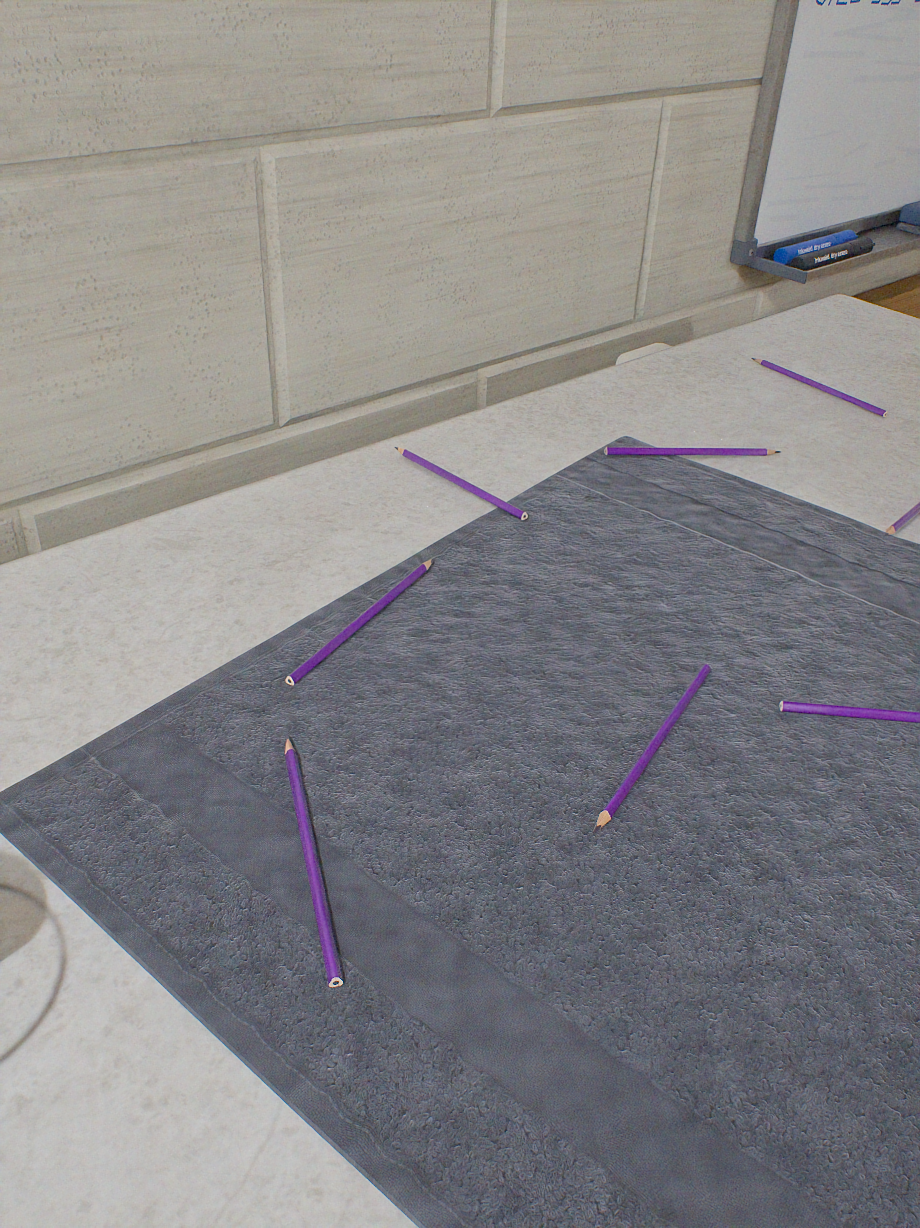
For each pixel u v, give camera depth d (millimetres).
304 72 670
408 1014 320
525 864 370
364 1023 316
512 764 411
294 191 704
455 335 861
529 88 794
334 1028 315
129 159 627
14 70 562
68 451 684
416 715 432
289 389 777
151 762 404
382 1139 288
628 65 849
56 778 395
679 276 1019
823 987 333
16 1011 319
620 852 376
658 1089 303
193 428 738
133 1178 280
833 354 801
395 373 838
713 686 456
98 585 507
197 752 410
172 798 389
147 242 655
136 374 691
